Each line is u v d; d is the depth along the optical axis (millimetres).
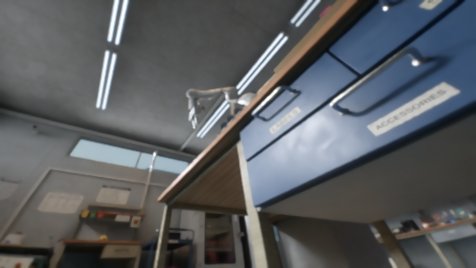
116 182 3061
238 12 2130
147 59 2495
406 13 290
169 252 2768
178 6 2044
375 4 346
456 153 274
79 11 2013
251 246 1288
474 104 196
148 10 2054
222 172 868
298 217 1276
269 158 443
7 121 2834
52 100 2912
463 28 221
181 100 3087
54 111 3089
